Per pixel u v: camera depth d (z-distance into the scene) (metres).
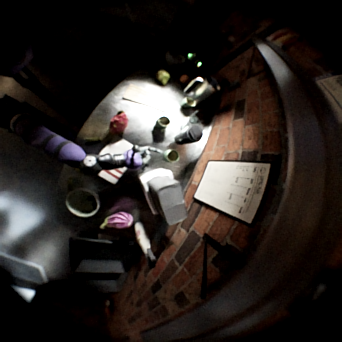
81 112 0.802
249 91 0.337
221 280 0.144
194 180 0.479
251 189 0.226
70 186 0.279
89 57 0.553
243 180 0.259
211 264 0.200
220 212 0.278
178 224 0.425
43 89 0.119
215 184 0.349
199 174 0.467
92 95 0.807
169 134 0.469
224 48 1.491
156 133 0.437
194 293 0.157
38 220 0.605
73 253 0.317
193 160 0.525
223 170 0.343
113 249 0.451
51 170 0.727
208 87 0.341
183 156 0.525
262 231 0.156
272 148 0.210
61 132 0.265
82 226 0.313
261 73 0.268
